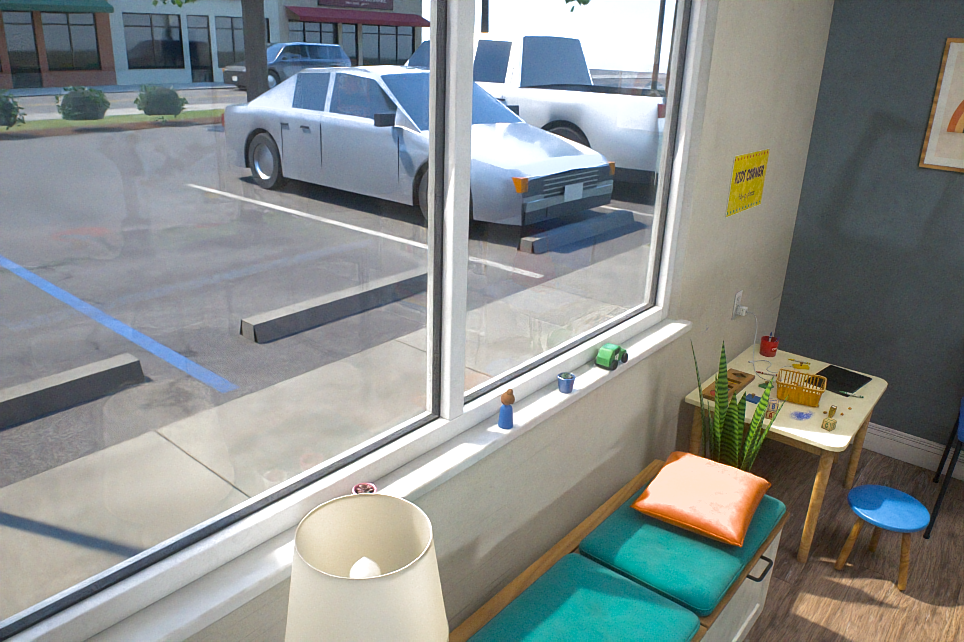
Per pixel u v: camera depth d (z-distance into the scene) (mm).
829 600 2373
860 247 3121
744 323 3059
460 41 1364
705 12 2123
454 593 1794
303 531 1117
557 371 1976
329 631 1007
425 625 1056
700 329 2662
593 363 2101
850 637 2218
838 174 3103
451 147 1437
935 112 2799
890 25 2831
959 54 2697
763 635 2222
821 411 2575
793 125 2914
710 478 2010
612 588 1714
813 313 3325
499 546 1909
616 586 1720
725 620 1892
